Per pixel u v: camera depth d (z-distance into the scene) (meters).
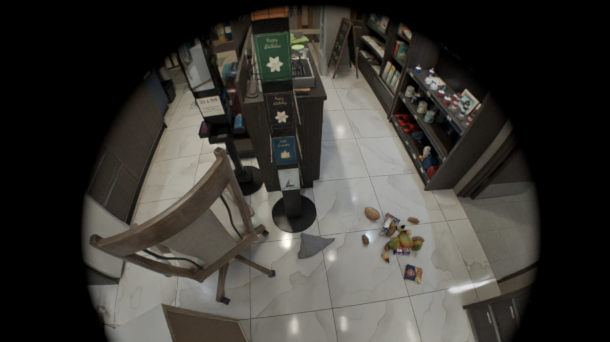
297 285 1.560
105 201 1.447
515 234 1.764
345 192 1.971
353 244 1.719
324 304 1.497
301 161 1.671
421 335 1.388
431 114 1.823
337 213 1.860
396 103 2.246
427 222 1.820
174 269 0.911
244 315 1.458
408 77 1.960
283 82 0.757
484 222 1.824
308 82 1.202
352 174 2.077
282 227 1.768
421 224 1.810
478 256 1.663
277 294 1.529
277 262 1.645
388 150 2.249
